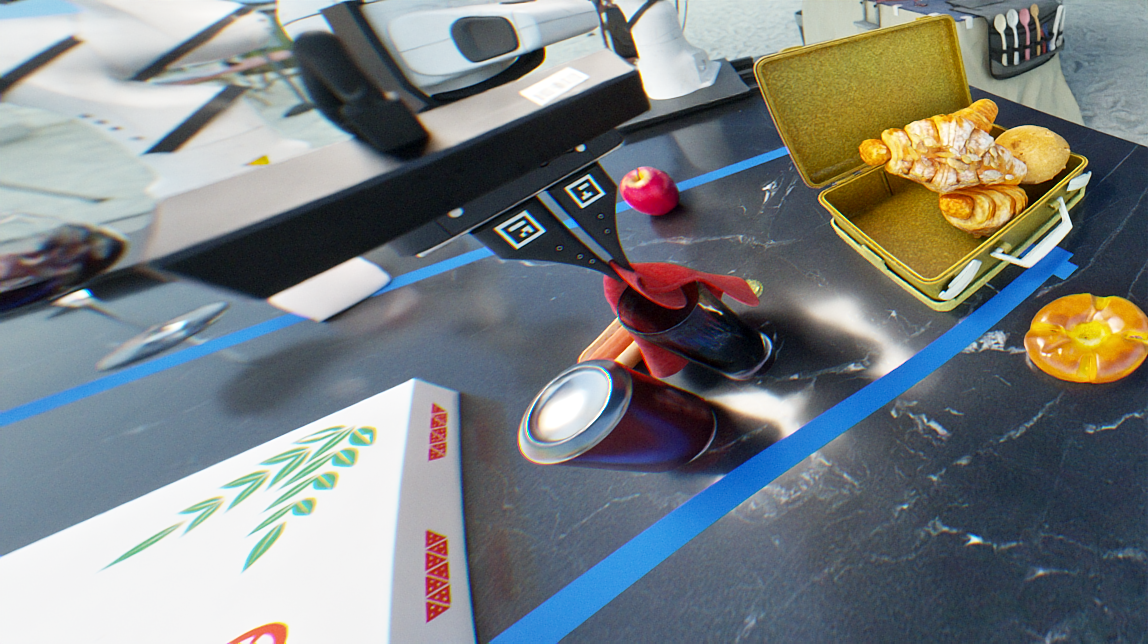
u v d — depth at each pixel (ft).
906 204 1.331
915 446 0.392
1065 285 1.016
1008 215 1.117
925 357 0.686
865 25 5.815
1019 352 0.738
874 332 0.747
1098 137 1.997
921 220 1.249
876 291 0.914
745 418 0.351
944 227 1.224
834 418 0.425
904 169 1.000
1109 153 1.842
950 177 0.990
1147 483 0.314
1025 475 0.342
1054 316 0.787
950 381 0.613
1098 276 1.057
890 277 0.980
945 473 0.330
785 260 0.961
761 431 0.331
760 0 17.445
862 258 1.051
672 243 0.863
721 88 2.079
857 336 0.719
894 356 0.672
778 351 0.589
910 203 1.340
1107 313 0.797
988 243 0.986
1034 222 1.223
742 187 1.298
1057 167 1.336
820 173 1.192
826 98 1.235
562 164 0.322
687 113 1.818
